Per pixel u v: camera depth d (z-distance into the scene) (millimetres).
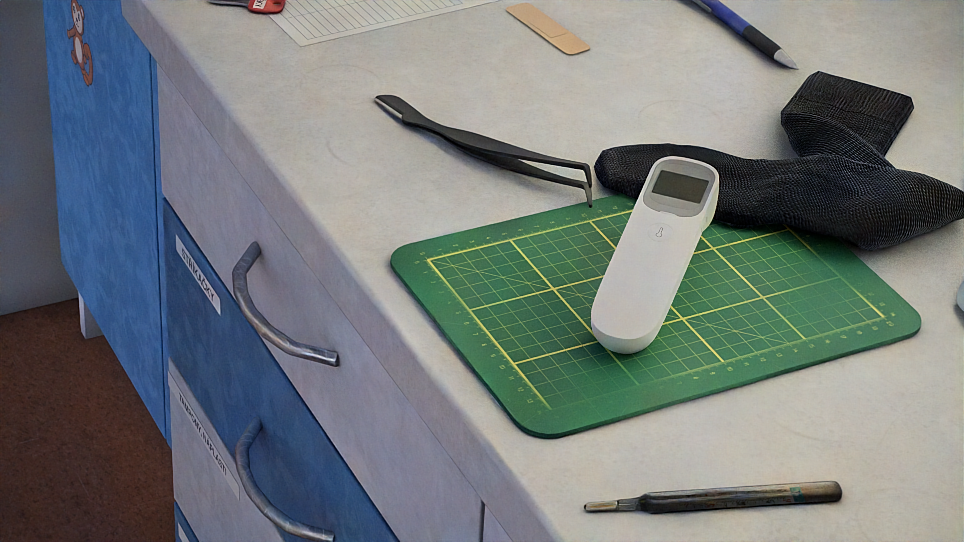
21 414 2393
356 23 1377
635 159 1241
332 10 1389
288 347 1274
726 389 1080
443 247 1167
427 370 1085
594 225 1192
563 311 1124
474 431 1047
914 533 999
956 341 1126
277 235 1320
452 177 1232
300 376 1341
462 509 1143
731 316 1128
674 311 1129
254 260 1350
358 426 1264
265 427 1432
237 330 1441
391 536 1255
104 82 2110
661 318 1086
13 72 2372
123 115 2074
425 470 1180
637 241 1121
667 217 1132
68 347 2498
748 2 1429
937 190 1192
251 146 1257
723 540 988
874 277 1164
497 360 1086
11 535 2230
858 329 1124
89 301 2373
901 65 1369
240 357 1449
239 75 1315
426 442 1169
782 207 1184
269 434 1428
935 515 1010
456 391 1069
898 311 1139
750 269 1165
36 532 2236
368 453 1258
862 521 1004
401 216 1196
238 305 1433
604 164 1236
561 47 1362
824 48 1382
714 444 1045
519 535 1023
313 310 1290
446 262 1155
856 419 1067
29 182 2459
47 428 2375
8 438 2358
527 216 1196
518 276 1148
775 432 1055
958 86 1350
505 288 1138
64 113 2285
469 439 1053
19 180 2452
